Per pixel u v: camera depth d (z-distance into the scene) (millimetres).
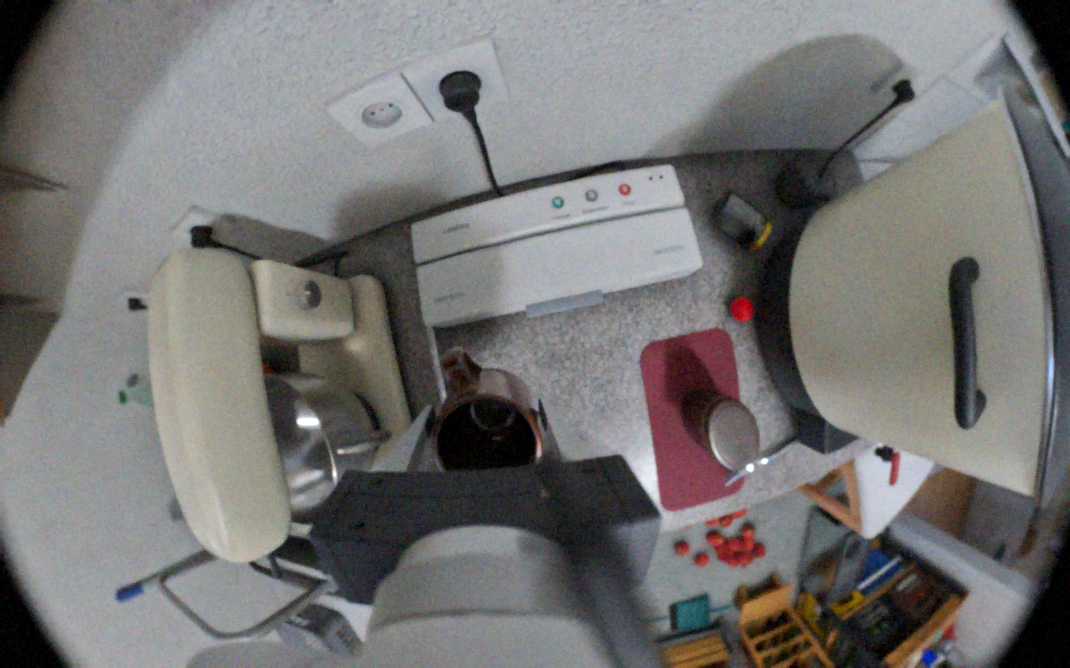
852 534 808
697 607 1179
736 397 431
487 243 422
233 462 204
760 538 1165
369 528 97
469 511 111
